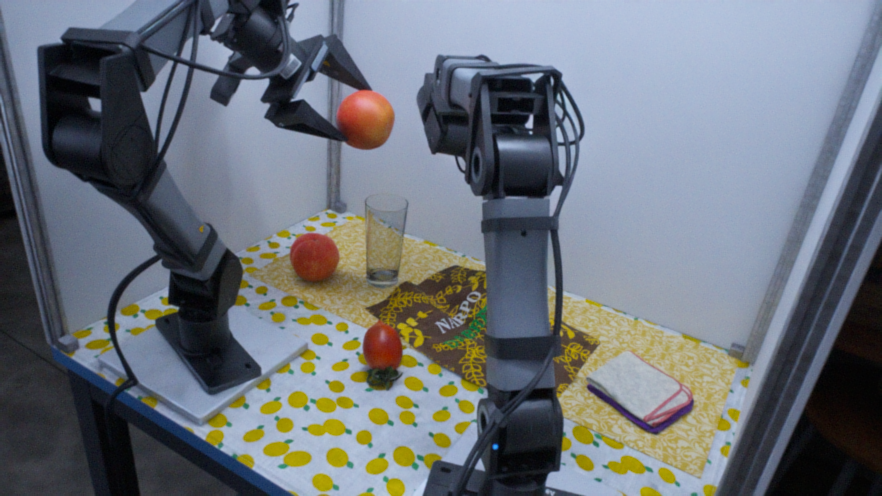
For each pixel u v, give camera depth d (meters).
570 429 0.863
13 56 0.759
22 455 1.726
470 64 0.806
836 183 0.703
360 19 1.188
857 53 0.827
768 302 0.977
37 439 1.778
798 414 0.400
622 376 0.941
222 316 0.879
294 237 1.258
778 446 0.414
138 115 0.640
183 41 0.678
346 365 0.936
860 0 0.806
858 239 0.349
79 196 0.886
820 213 0.781
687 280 1.050
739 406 0.936
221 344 0.894
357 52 1.218
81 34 0.622
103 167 0.623
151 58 0.649
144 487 1.672
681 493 0.784
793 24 0.850
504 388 0.654
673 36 0.929
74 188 0.876
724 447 0.860
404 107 1.209
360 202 1.350
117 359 0.882
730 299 1.025
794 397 0.398
